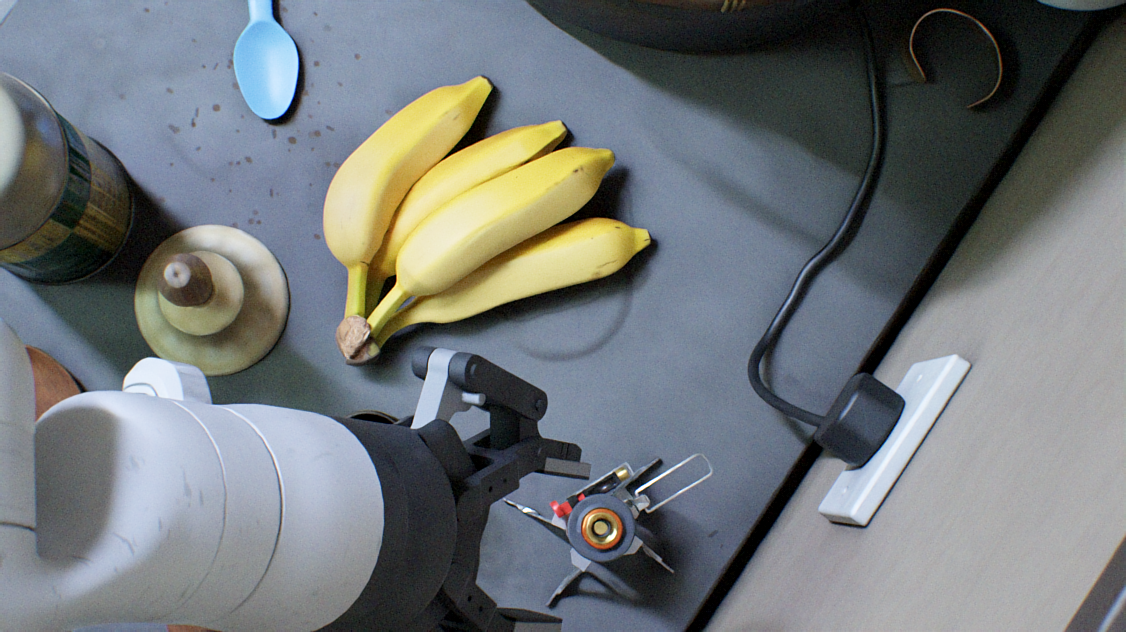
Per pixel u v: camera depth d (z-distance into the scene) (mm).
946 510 811
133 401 639
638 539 1119
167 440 631
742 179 1188
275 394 1166
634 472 1167
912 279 1189
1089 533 620
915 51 1198
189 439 638
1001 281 1009
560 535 1168
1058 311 850
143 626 1153
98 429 630
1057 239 946
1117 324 747
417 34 1184
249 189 1173
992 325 961
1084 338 779
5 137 910
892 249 1189
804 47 1195
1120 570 483
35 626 572
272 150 1175
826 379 1182
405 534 713
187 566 633
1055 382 778
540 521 1168
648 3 1083
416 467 730
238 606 668
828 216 1189
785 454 1178
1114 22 1191
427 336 1172
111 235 1129
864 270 1188
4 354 574
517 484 803
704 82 1190
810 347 1183
